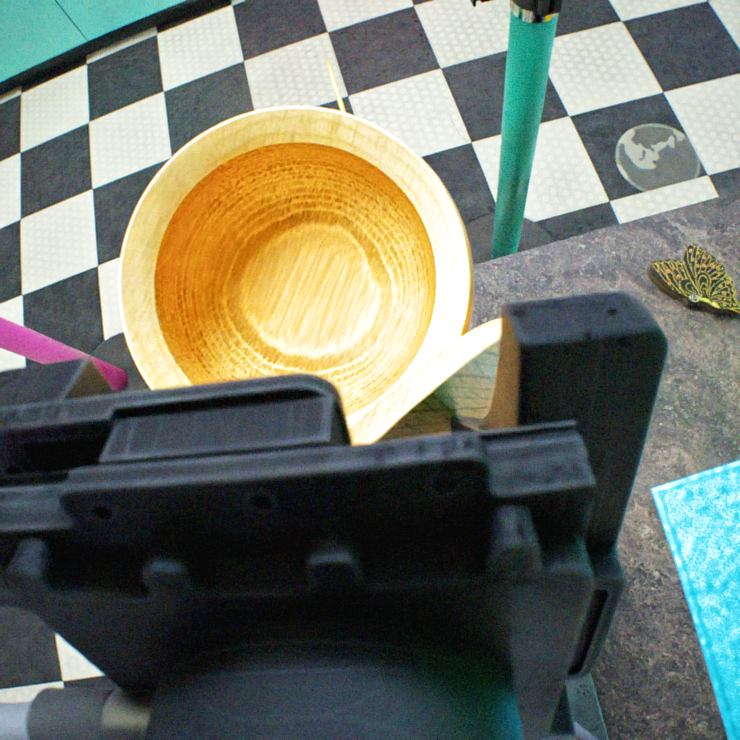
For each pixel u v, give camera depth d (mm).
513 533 59
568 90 1567
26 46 1782
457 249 216
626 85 1539
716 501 472
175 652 75
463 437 59
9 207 1850
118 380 1508
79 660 1427
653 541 478
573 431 67
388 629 69
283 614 68
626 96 1530
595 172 1492
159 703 71
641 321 70
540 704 91
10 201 1856
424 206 220
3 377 84
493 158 1555
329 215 270
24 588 67
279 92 1745
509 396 83
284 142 225
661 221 545
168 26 1920
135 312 229
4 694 1440
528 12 643
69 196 1805
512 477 63
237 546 68
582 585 64
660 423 501
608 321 71
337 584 63
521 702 90
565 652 76
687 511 475
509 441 68
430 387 157
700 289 505
